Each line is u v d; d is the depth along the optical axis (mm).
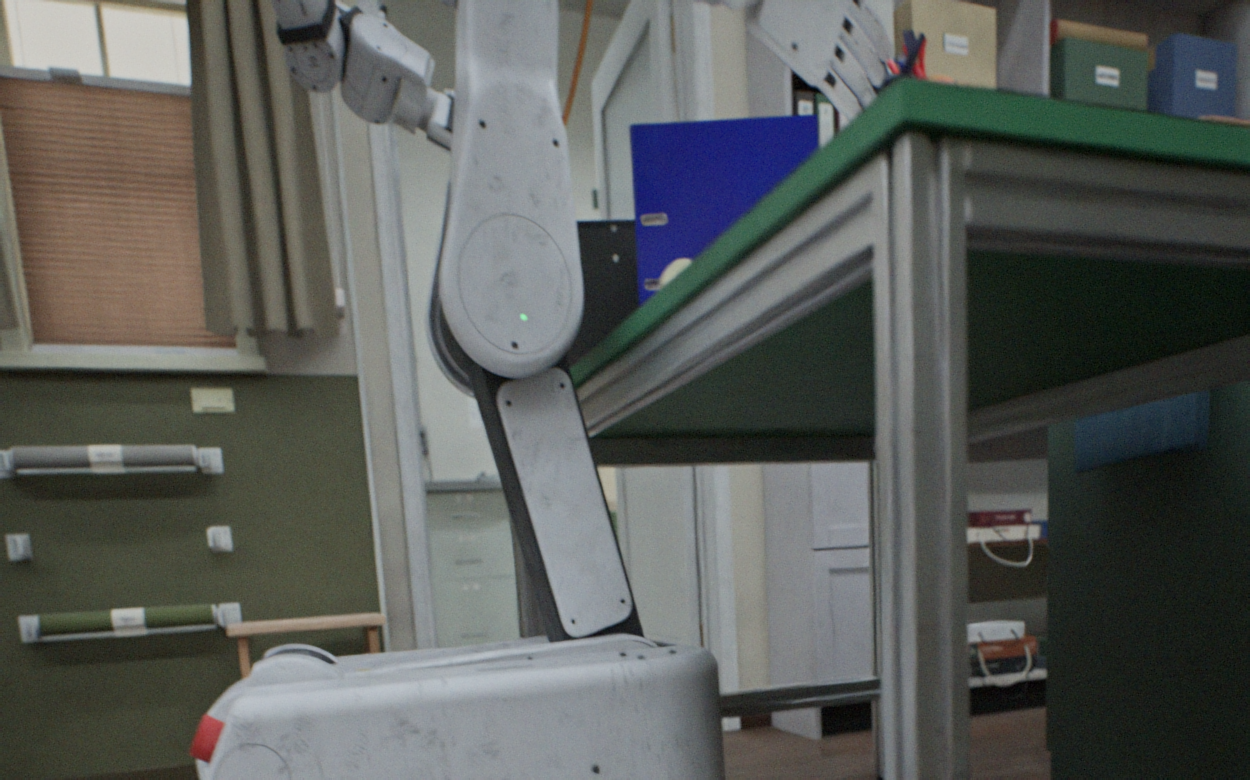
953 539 667
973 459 3432
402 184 5134
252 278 2334
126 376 2322
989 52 3001
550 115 1090
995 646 3203
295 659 1043
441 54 5123
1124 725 1842
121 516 2354
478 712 999
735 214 1513
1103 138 660
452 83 5160
